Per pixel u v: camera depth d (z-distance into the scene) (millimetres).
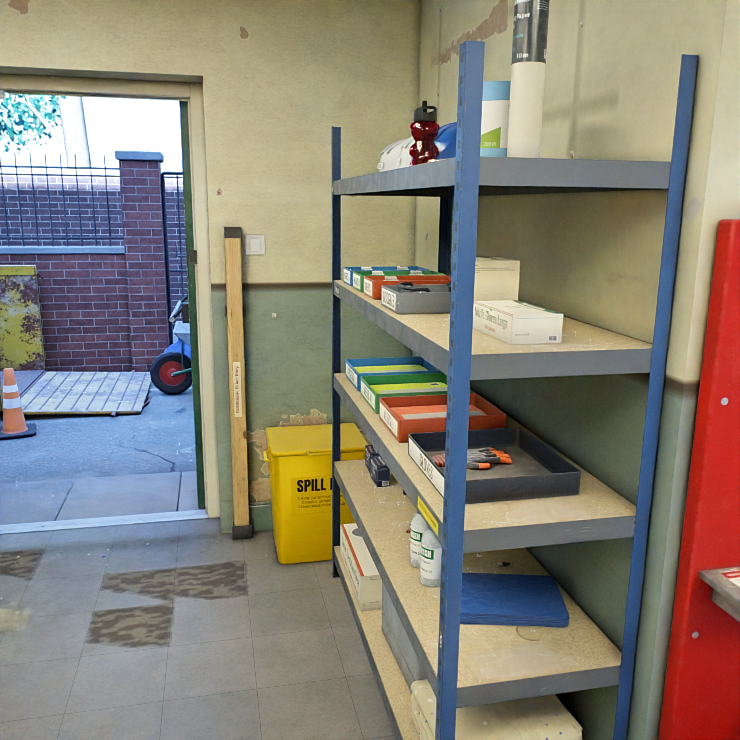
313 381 3428
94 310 6655
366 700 2326
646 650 1644
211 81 3040
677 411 1500
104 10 2896
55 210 8586
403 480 1857
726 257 1383
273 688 2379
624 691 1699
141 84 3158
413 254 3396
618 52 1664
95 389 5994
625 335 1665
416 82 3223
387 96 3210
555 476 1679
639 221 1607
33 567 3152
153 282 6665
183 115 3329
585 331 1714
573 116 1879
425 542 1998
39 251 6428
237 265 3164
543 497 1685
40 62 2888
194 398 3632
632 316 1648
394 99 3219
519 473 1832
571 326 1785
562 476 1683
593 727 1897
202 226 3345
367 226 3319
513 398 2328
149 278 6649
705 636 1573
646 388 1605
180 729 2188
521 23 1510
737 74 1350
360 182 2243
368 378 2585
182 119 3332
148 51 2963
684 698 1599
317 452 3084
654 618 1609
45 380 6195
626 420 1689
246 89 3077
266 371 3367
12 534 3463
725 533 1522
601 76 1739
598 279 1788
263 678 2429
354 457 3136
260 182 3174
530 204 2150
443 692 1588
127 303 6704
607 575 1799
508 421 2291
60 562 3198
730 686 1621
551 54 1985
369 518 2461
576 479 1693
